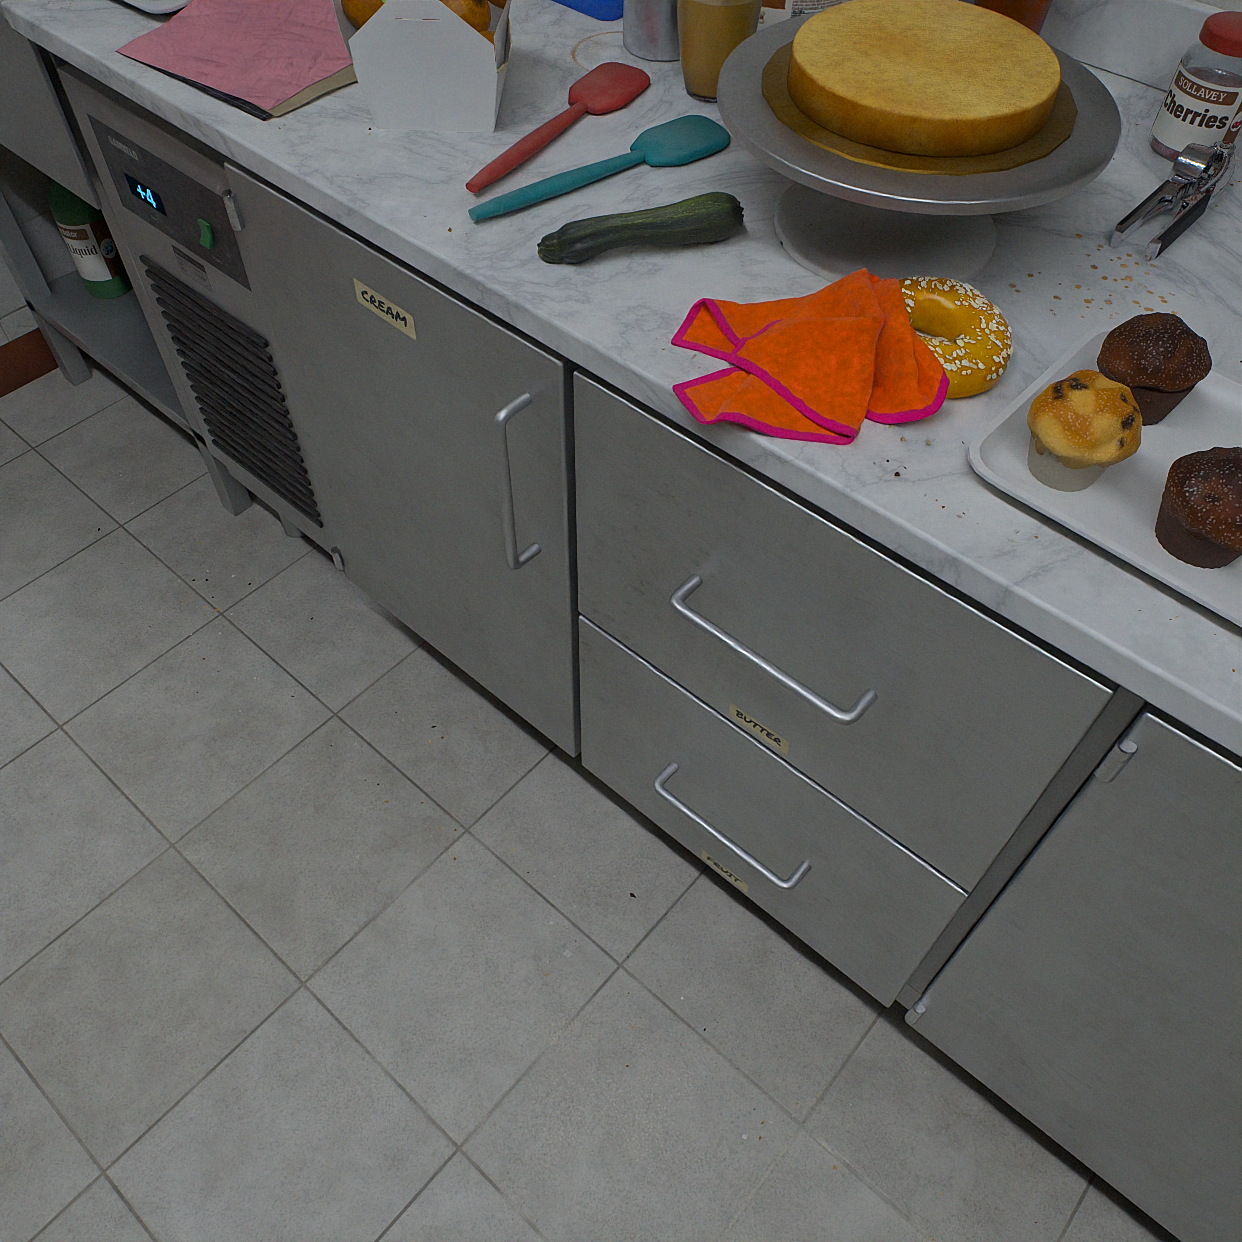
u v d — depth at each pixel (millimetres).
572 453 947
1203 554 657
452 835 1525
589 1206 1237
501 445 921
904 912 1021
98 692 1665
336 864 1494
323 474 1361
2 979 1387
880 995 1172
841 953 1175
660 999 1386
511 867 1496
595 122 1009
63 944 1417
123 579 1807
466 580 1255
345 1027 1357
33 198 1927
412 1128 1285
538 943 1429
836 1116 1302
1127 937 807
